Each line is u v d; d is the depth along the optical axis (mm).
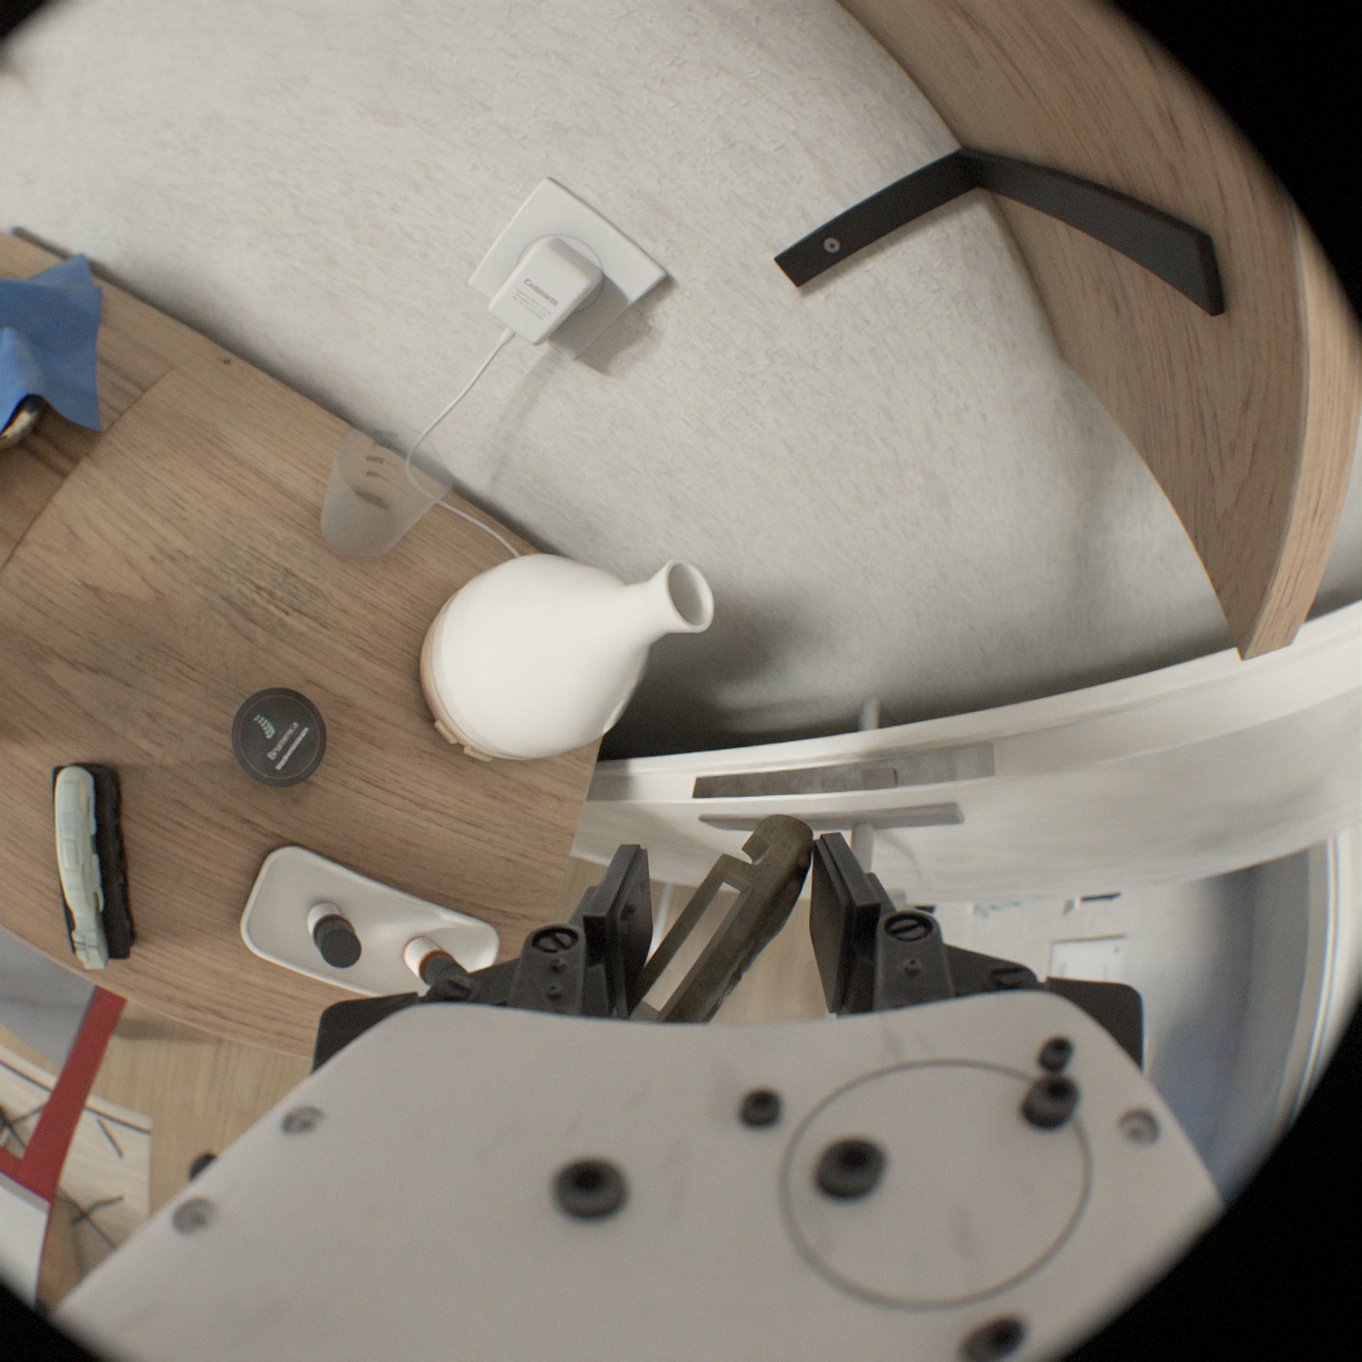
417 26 76
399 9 64
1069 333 110
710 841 533
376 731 298
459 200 176
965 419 204
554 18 76
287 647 272
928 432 224
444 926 288
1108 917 1128
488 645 251
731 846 535
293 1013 213
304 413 302
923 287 153
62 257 156
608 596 236
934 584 328
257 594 264
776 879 98
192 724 224
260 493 274
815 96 89
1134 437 94
